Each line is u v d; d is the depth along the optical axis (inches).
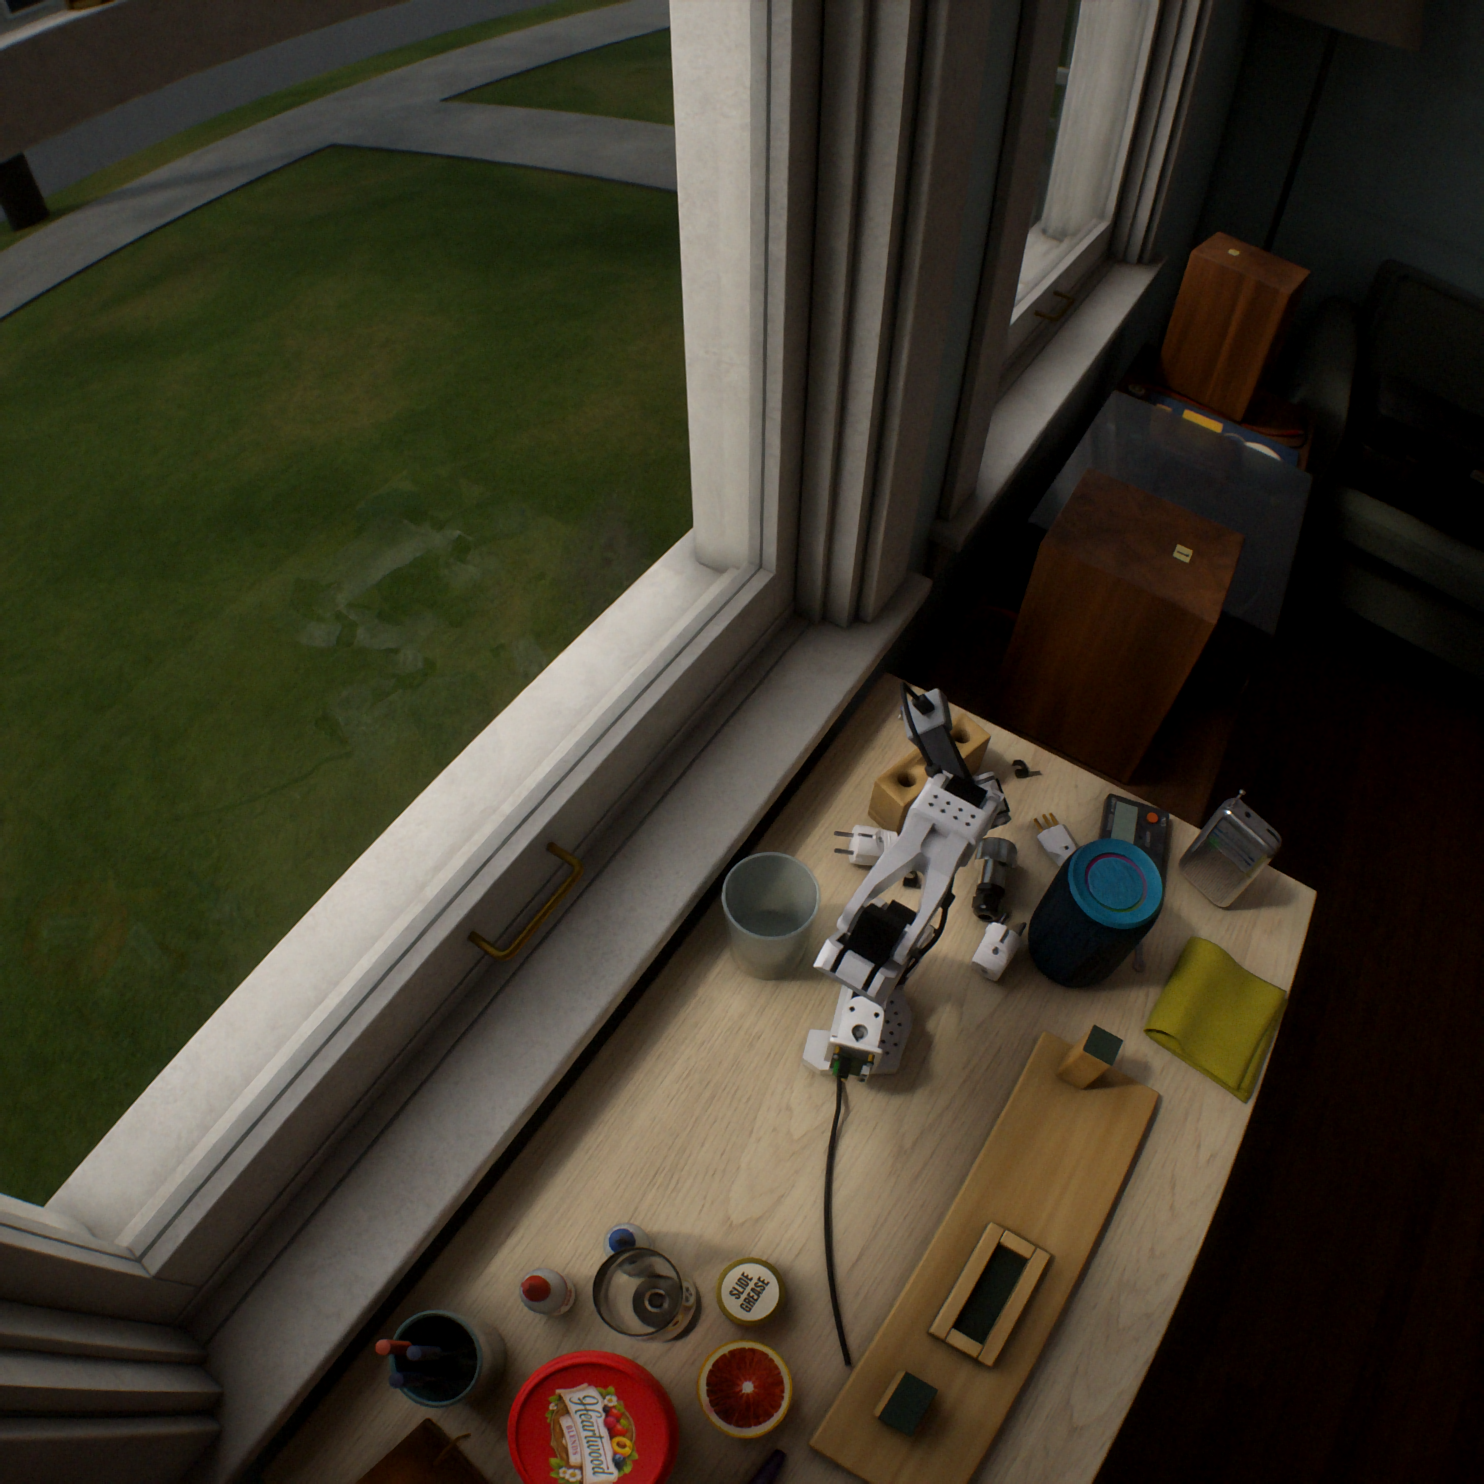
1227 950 31.46
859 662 37.04
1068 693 39.89
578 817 30.25
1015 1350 23.18
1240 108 74.76
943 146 22.72
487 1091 26.78
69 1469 14.45
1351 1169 51.14
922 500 39.23
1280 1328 45.53
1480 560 63.73
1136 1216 25.95
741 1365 22.73
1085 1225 25.32
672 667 32.36
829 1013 30.72
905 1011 30.06
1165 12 46.70
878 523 33.98
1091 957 28.32
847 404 29.81
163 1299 20.53
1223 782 70.74
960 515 42.69
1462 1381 41.34
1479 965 59.24
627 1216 26.67
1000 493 44.46
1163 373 62.80
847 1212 26.63
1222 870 31.20
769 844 34.82
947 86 21.12
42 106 7.98
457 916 26.61
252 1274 23.00
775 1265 25.69
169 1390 18.36
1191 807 40.87
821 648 37.52
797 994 31.17
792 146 22.07
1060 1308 23.84
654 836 32.28
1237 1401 43.18
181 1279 21.00
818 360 28.61
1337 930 62.09
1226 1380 44.06
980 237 30.54
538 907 30.48
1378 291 73.44
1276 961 31.05
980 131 26.04
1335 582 74.18
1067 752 42.52
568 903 30.71
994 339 35.35
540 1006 28.49
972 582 57.57
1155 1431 42.75
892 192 23.24
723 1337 24.38
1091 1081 27.17
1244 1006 29.79
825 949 22.93
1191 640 33.76
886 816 34.30
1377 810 68.52
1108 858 28.31
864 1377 22.98
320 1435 22.12
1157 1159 27.03
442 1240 30.24
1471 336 65.71
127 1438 16.12
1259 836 29.15
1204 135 67.12
